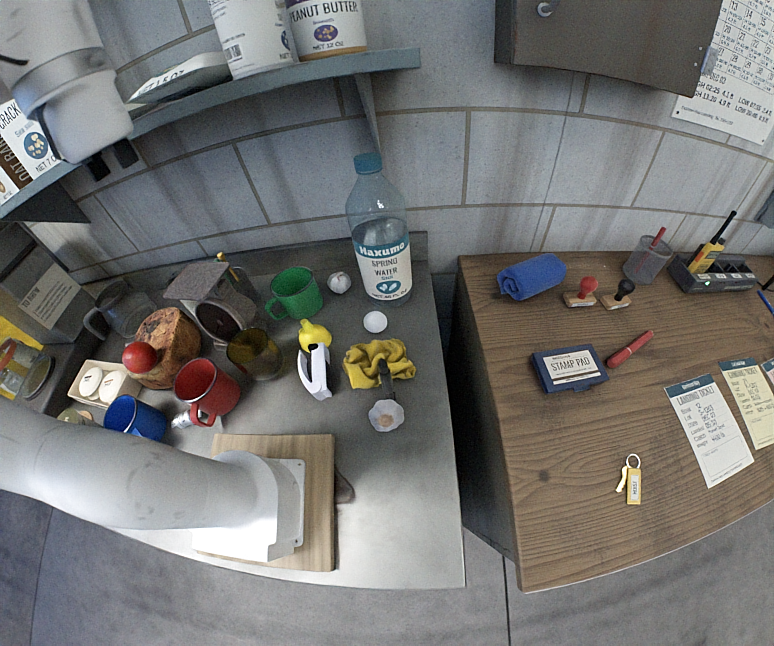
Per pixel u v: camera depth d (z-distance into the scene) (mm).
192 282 406
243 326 469
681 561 633
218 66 205
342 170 476
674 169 418
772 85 199
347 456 385
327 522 312
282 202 525
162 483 151
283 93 352
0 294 327
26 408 136
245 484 258
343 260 638
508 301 544
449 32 283
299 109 377
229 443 390
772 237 508
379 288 511
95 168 157
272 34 180
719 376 370
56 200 390
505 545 343
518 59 256
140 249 589
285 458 373
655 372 404
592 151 422
